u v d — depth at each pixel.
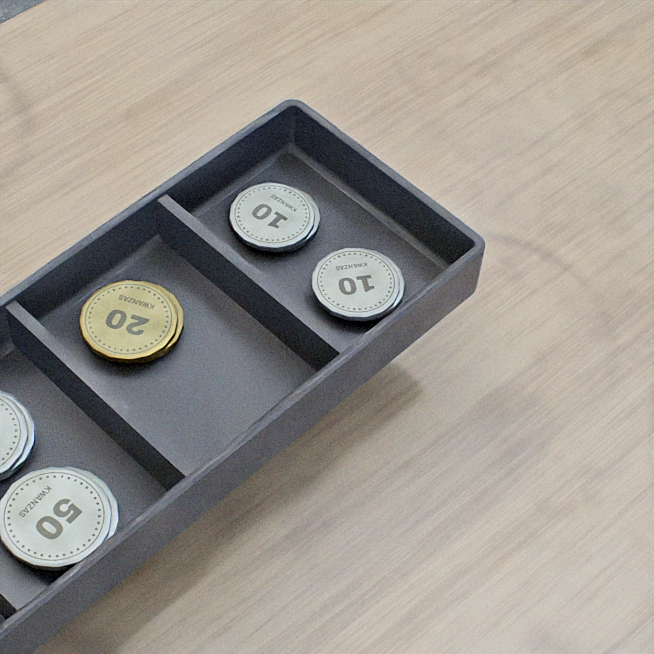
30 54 0.488
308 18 0.503
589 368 0.430
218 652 0.375
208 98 0.480
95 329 0.382
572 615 0.386
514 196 0.464
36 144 0.466
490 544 0.397
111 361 0.383
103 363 0.383
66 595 0.334
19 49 0.489
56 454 0.367
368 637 0.380
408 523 0.399
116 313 0.386
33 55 0.487
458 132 0.478
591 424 0.419
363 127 0.477
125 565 0.347
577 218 0.461
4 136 0.467
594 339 0.436
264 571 0.389
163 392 0.379
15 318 0.373
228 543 0.393
